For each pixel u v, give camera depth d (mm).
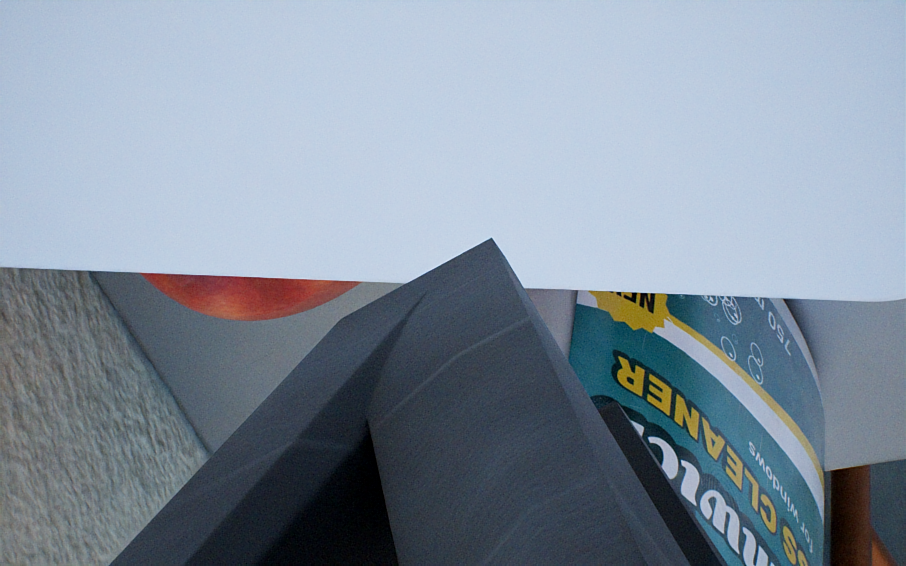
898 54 206
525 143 220
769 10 205
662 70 212
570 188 224
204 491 101
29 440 440
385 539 101
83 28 218
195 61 219
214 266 239
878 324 448
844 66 208
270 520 95
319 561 96
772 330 426
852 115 212
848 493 1154
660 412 371
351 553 98
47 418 448
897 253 224
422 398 97
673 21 207
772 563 385
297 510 96
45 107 226
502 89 216
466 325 103
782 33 207
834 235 223
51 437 448
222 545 93
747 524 381
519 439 81
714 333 399
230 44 217
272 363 482
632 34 209
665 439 368
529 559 70
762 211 222
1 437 430
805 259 226
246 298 385
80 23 218
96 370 471
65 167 232
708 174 220
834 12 204
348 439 101
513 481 77
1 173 234
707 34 208
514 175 224
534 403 85
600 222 227
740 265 228
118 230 237
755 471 393
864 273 226
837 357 457
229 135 225
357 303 465
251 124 224
